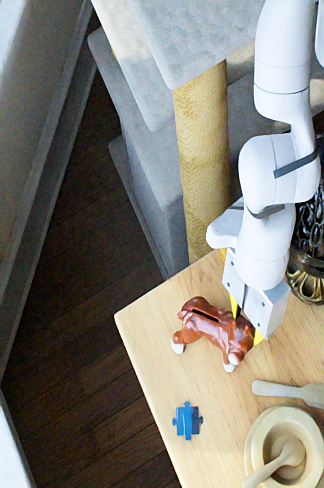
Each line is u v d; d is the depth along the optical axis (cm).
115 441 251.3
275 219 145.9
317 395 174.5
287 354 177.4
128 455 250.1
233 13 166.2
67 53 260.6
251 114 225.8
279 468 170.7
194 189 203.3
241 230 151.3
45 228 267.4
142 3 167.9
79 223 268.5
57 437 252.6
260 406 175.1
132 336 180.2
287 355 177.4
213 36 165.3
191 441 174.2
